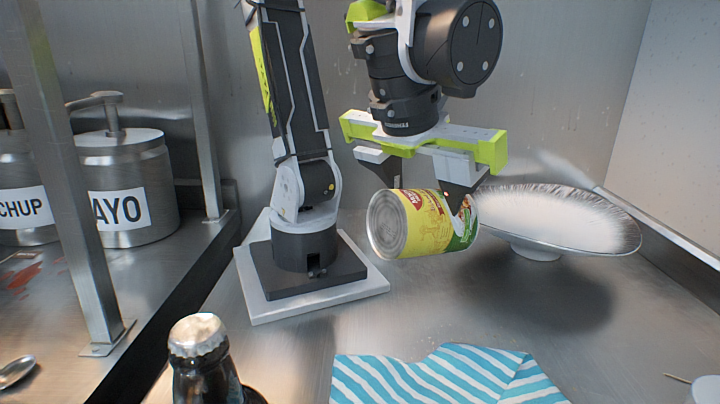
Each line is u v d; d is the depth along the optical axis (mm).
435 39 259
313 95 490
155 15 680
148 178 625
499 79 714
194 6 623
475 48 271
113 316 434
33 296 517
